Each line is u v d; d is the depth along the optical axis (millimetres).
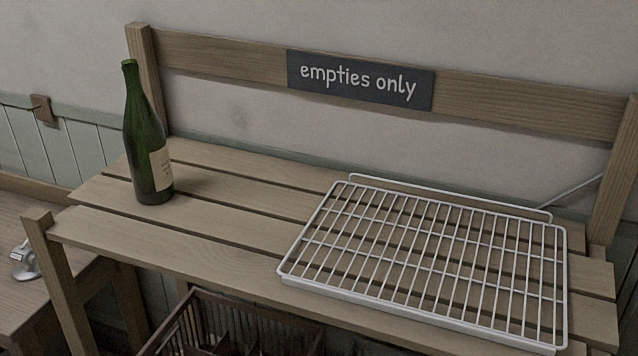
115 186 1157
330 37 1075
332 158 1224
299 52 1096
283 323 1466
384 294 901
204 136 1319
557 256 981
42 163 1618
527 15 923
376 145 1164
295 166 1228
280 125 1230
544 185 1071
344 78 1089
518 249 996
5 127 1595
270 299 892
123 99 1365
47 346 1726
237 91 1224
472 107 1028
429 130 1101
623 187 964
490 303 885
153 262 962
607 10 875
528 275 940
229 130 1292
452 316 862
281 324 1599
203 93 1263
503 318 869
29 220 1022
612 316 864
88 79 1374
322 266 937
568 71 945
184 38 1186
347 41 1066
